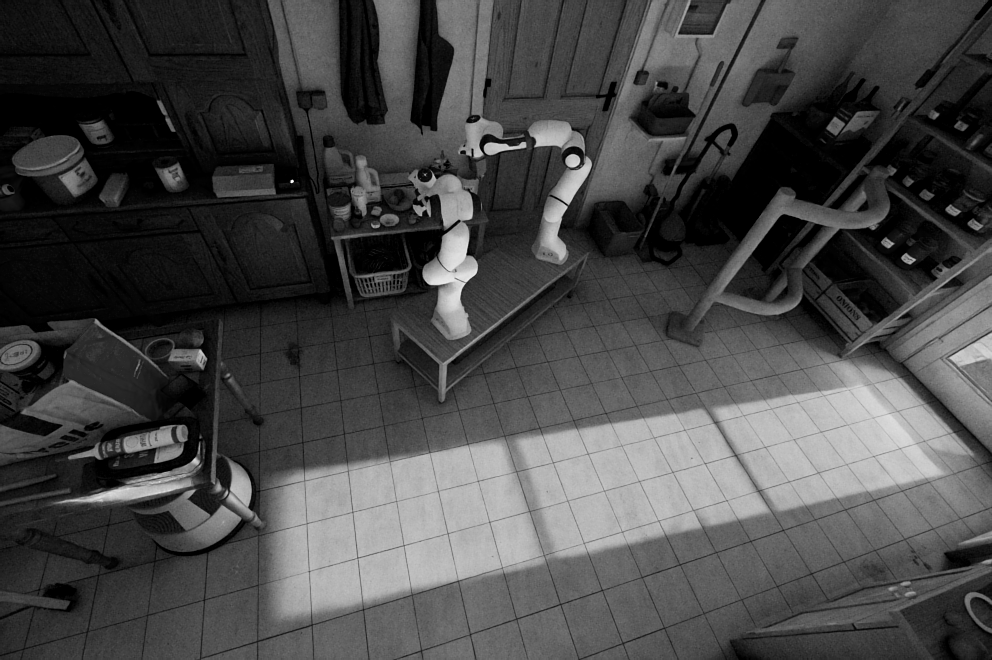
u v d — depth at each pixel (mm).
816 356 2914
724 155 2993
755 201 3703
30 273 2027
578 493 2203
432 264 1919
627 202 3407
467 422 2376
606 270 3216
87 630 1692
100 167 1984
